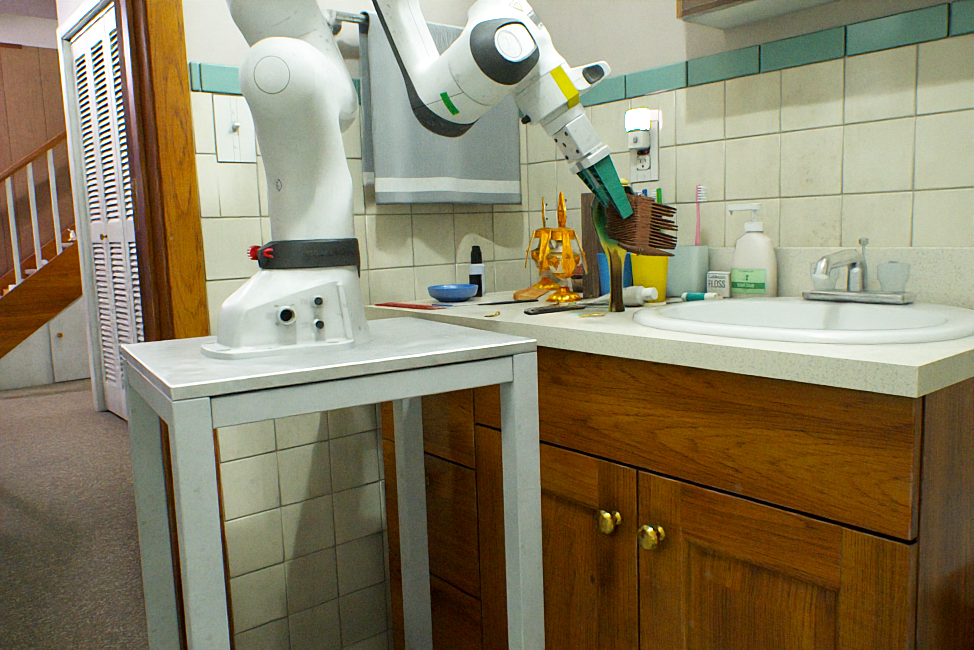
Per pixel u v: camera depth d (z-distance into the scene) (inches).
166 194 52.26
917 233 47.07
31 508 112.89
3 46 230.23
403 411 52.41
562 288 57.59
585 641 45.77
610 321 45.00
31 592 85.79
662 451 39.62
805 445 33.53
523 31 40.14
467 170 65.87
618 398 41.54
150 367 36.15
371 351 38.65
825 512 33.15
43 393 198.37
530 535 41.65
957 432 32.53
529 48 40.01
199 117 53.54
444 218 67.12
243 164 55.71
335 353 38.41
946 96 45.07
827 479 32.92
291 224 39.67
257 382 33.25
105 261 162.16
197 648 32.89
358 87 60.85
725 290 55.17
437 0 65.16
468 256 69.06
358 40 60.84
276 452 59.02
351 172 61.17
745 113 55.02
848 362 30.84
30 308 207.19
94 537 101.05
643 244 43.77
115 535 101.48
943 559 32.59
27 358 207.96
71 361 214.04
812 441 33.26
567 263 56.12
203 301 54.11
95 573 90.12
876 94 48.05
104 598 83.75
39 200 239.19
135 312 149.73
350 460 63.03
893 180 47.81
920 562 31.10
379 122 59.19
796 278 52.48
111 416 169.91
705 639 38.97
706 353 35.95
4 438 153.96
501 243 71.34
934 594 32.25
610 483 42.65
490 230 70.42
